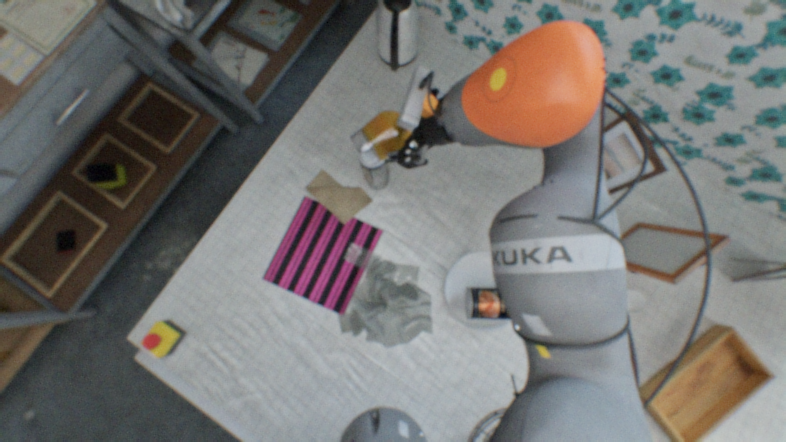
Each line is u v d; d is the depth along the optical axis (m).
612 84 0.890
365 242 0.962
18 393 1.589
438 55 1.077
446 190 0.990
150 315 0.930
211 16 1.230
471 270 0.935
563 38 0.320
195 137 1.648
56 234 1.562
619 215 0.970
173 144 1.621
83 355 1.619
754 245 0.949
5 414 1.571
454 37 1.070
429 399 0.881
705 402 0.863
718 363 0.880
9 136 0.981
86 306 1.663
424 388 0.886
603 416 0.298
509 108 0.362
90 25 1.002
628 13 0.715
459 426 0.868
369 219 0.976
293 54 1.757
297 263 0.952
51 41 0.962
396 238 0.964
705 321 0.911
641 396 0.847
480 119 0.408
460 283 0.928
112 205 1.586
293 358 0.904
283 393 0.888
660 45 0.735
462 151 1.013
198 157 1.809
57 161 1.620
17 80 0.945
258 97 1.702
